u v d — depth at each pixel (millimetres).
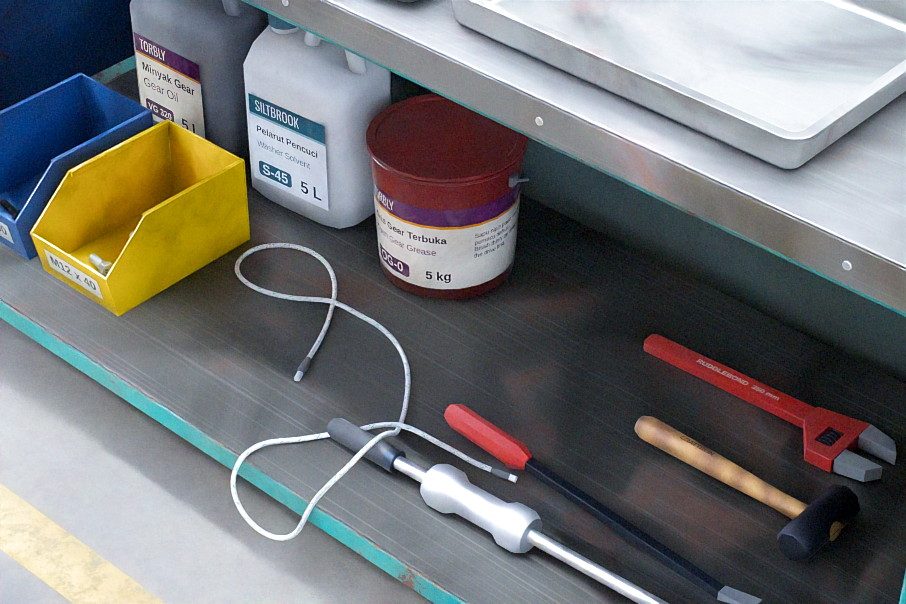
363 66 2615
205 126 2809
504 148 2533
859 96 1593
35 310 2586
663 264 2665
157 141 2714
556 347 2526
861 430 2370
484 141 2546
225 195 2635
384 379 2477
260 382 2472
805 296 2599
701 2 1790
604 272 2651
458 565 2223
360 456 2310
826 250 1527
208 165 2693
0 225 2664
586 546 2246
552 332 2550
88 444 2691
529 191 2874
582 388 2463
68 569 2506
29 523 2571
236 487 2624
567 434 2396
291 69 2624
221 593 2473
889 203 1546
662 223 2718
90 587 2481
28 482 2632
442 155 2521
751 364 2500
